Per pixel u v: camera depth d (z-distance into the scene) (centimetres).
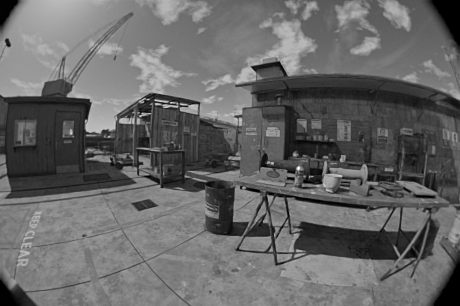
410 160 135.9
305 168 113.7
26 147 150.9
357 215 165.0
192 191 310.3
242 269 101.0
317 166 229.7
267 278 88.4
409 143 137.2
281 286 77.4
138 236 130.7
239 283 85.1
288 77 228.0
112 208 178.7
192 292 73.4
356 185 77.9
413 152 127.5
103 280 57.6
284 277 86.7
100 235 109.9
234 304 64.5
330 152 259.4
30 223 52.4
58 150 262.9
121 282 64.0
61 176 254.0
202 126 800.6
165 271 90.4
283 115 271.7
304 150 294.2
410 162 135.8
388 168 153.5
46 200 118.1
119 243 109.4
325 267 86.1
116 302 44.3
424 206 27.9
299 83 256.3
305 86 273.4
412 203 37.0
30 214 64.2
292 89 294.6
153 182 351.1
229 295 72.9
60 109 252.4
